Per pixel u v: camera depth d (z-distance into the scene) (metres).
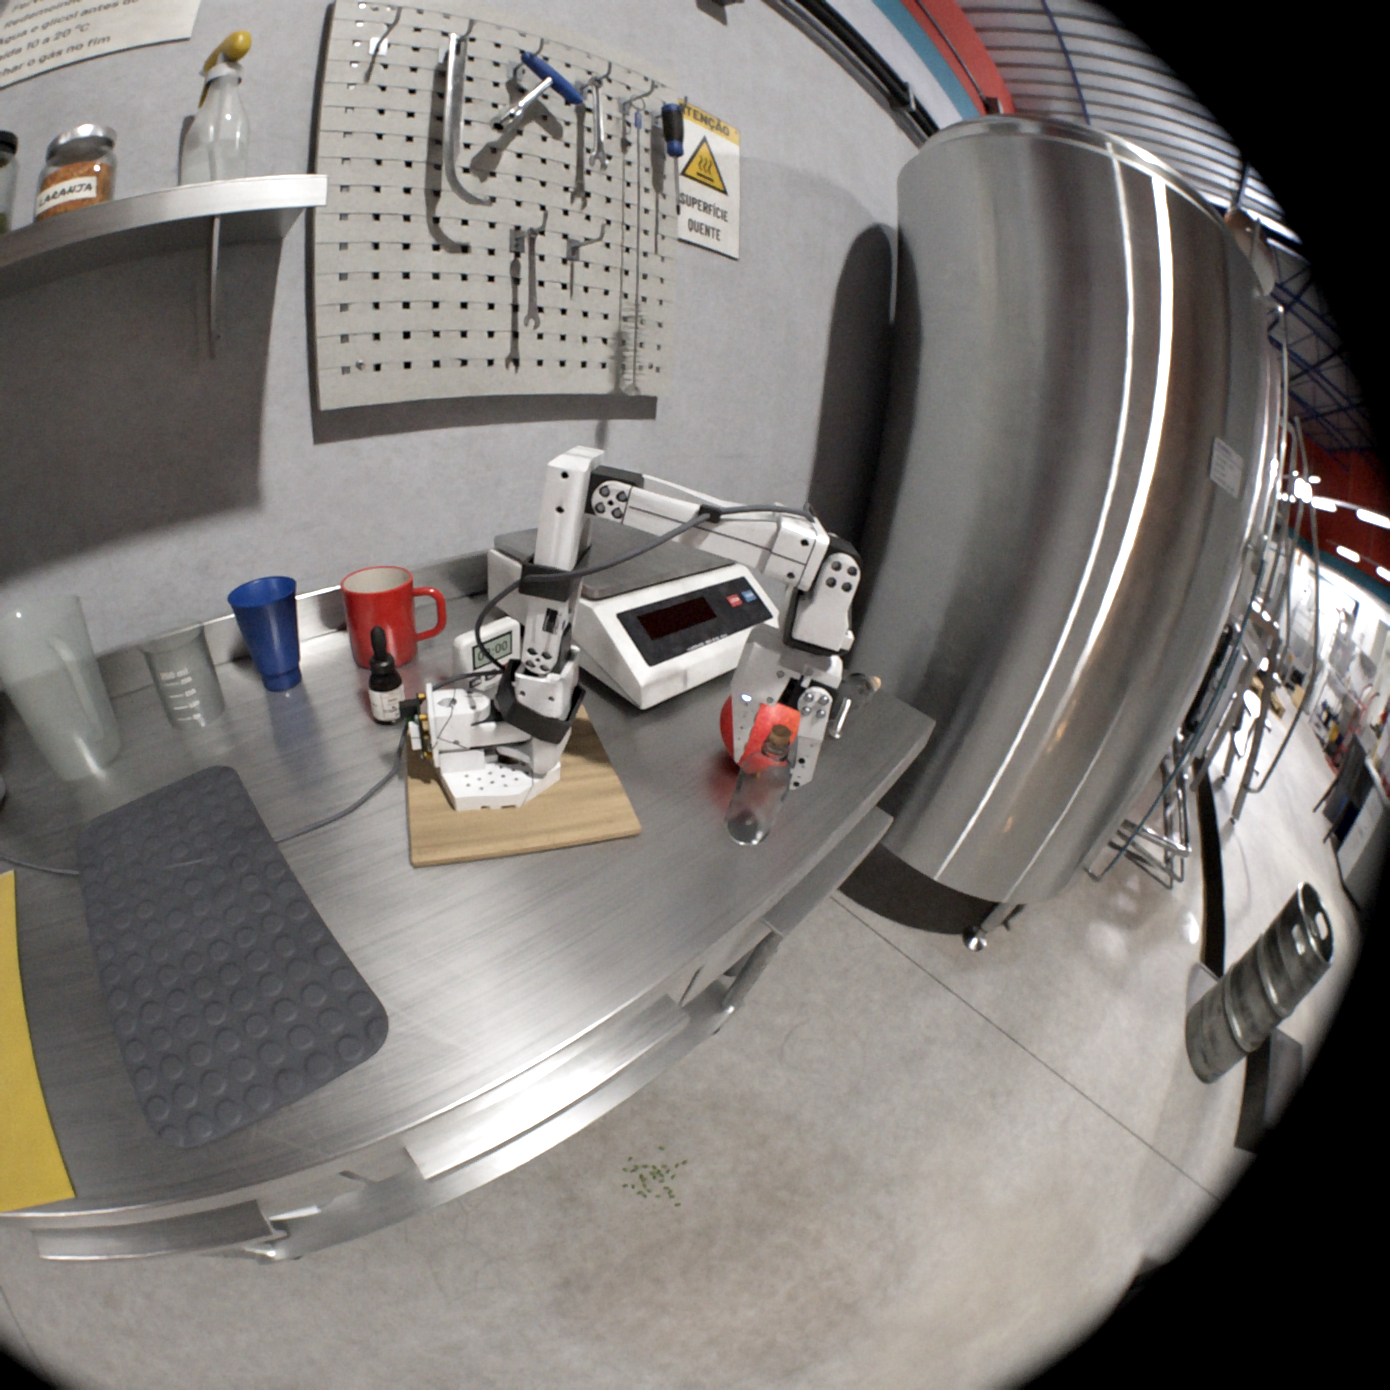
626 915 0.338
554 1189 0.689
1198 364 0.273
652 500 0.281
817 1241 0.507
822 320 0.985
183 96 0.257
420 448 0.664
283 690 0.558
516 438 0.736
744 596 0.623
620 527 0.725
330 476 0.614
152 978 0.256
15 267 0.220
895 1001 0.968
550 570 0.317
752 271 0.814
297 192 0.282
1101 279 0.357
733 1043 0.950
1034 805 0.781
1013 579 0.724
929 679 0.944
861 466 1.354
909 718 0.525
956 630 0.863
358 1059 0.238
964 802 0.902
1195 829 1.098
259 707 0.529
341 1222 0.516
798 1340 0.303
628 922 0.333
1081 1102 0.515
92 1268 0.268
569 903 0.347
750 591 0.632
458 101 0.381
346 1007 0.266
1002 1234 0.328
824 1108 0.776
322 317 0.488
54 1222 0.090
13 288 0.262
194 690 0.474
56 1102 0.158
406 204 0.462
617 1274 0.519
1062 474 0.581
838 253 0.915
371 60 0.323
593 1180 0.704
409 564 0.735
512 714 0.382
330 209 0.423
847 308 1.018
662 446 0.895
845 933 1.167
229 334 0.462
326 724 0.510
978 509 0.760
